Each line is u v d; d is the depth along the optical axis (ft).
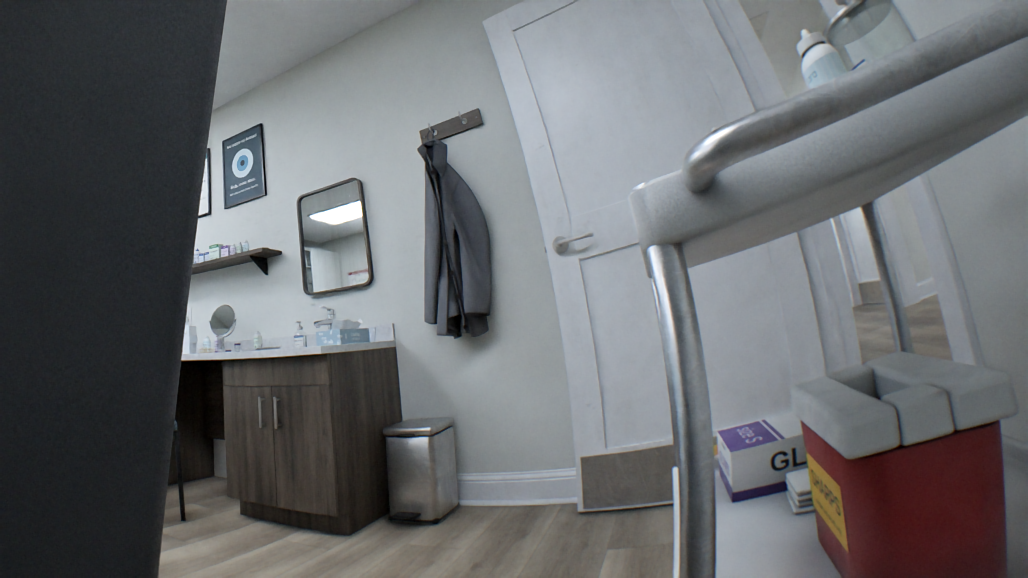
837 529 0.440
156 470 0.625
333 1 8.409
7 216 0.545
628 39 5.136
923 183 1.089
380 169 8.099
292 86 10.134
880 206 6.358
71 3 0.640
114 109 0.671
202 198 11.133
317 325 7.239
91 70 0.652
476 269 6.105
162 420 0.648
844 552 0.393
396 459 5.493
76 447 0.551
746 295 3.456
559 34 5.891
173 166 0.730
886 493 0.342
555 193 5.454
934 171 1.019
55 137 0.603
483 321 5.953
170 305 0.691
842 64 0.626
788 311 3.022
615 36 5.278
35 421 0.522
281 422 5.885
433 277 6.325
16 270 0.542
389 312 7.223
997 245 0.623
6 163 0.553
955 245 0.883
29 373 0.530
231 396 6.607
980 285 0.711
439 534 4.485
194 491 7.425
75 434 0.554
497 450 5.372
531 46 6.179
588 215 5.071
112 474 0.577
